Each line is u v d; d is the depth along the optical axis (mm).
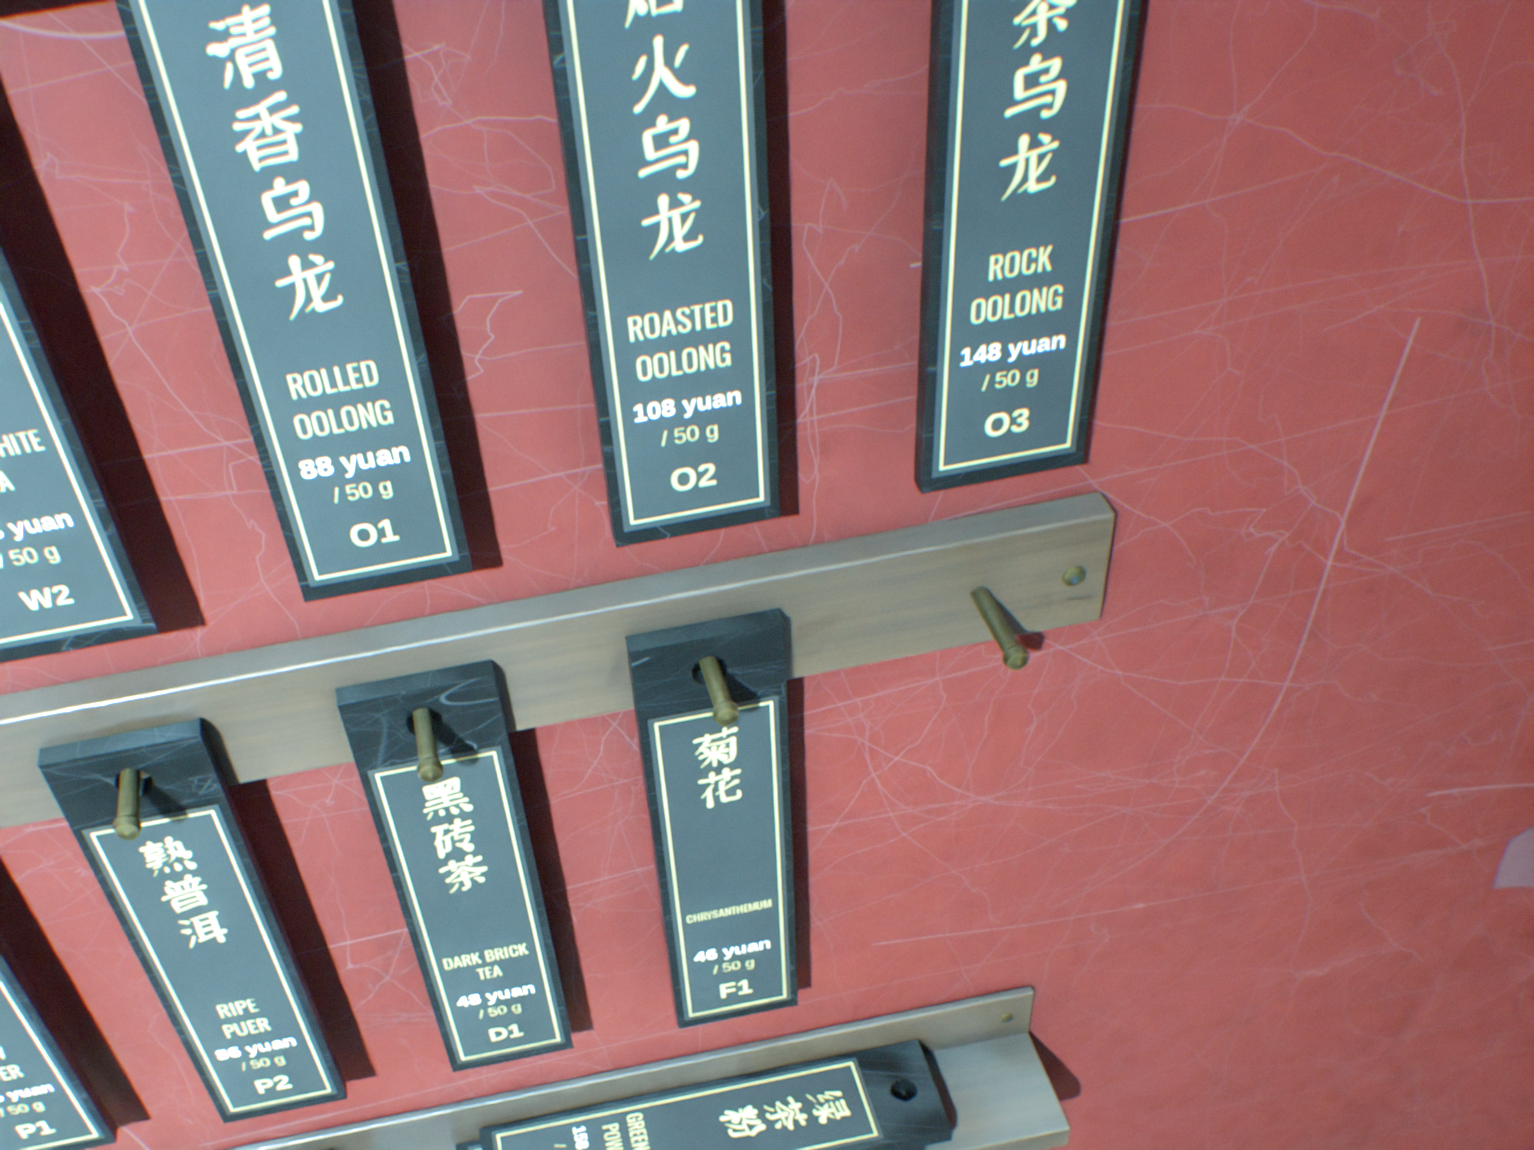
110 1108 654
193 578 479
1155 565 544
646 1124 692
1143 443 506
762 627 501
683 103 380
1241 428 509
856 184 428
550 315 439
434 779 485
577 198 392
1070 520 506
